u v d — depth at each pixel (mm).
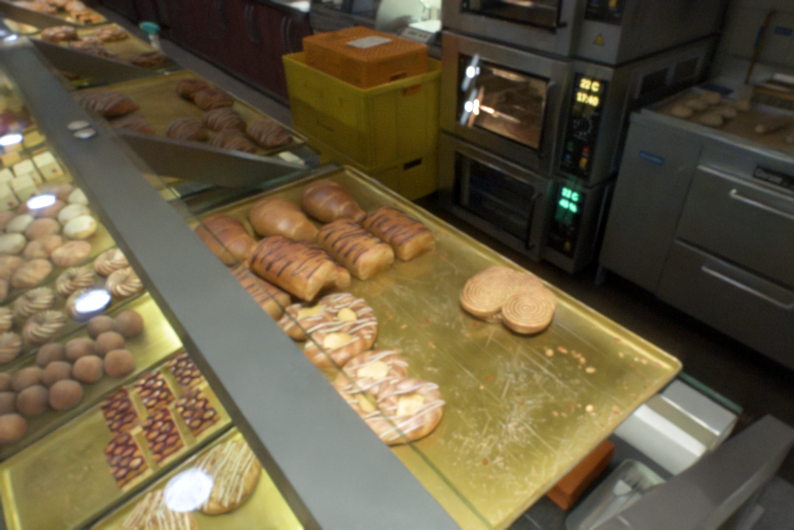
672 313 2531
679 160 2158
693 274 2266
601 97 2177
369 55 2752
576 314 747
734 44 2508
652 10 2081
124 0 7665
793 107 2182
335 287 777
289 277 710
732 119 2142
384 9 3394
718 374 2264
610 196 2545
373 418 580
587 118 2264
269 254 736
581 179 2405
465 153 2876
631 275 2546
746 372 2270
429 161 3084
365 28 3184
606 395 632
